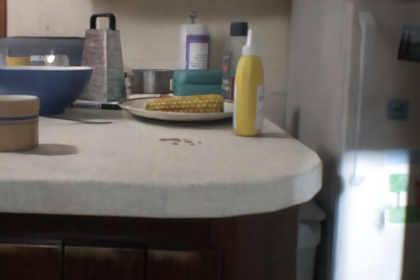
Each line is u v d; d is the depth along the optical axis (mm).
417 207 1457
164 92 1713
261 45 2180
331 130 1558
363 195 1466
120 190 550
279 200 579
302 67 1917
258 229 611
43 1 2232
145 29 2211
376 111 1438
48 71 1033
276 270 643
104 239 602
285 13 2158
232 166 627
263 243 620
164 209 548
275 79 2190
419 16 1402
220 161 656
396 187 1456
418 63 1415
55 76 1041
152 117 977
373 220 1472
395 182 1455
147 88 1706
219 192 550
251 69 838
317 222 1538
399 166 1449
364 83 1381
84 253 585
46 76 1035
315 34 1753
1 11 2233
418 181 1450
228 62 1208
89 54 1442
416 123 1433
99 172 588
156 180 554
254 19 2171
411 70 1419
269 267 633
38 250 589
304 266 1542
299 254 1536
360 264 1488
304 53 1892
